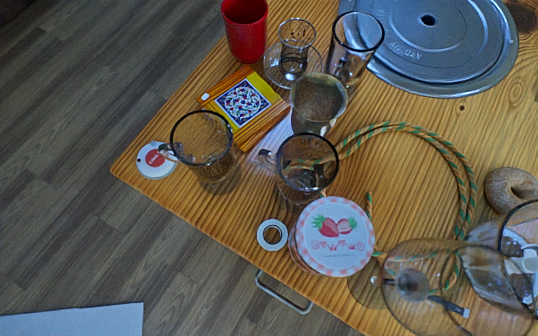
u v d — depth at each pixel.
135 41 1.438
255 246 0.423
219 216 0.436
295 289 0.407
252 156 0.472
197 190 0.449
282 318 1.034
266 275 1.082
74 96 1.316
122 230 1.118
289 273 0.412
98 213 1.137
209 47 1.443
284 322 1.029
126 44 1.429
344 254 0.290
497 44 0.569
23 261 1.065
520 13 0.608
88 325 0.995
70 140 1.240
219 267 1.085
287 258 0.419
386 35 0.569
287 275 0.411
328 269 0.284
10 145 1.221
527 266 0.373
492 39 0.573
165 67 1.391
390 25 0.579
